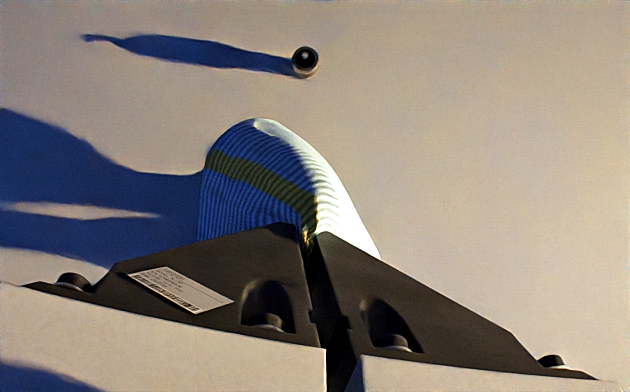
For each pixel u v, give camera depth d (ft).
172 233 0.917
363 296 0.305
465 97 0.917
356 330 0.256
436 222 0.923
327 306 0.313
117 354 0.189
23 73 0.905
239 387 0.192
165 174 0.914
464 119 0.918
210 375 0.193
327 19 0.911
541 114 0.920
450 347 0.260
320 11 0.910
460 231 0.924
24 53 0.904
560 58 0.918
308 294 0.289
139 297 0.234
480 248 0.925
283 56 0.911
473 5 0.913
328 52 0.912
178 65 0.909
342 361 0.250
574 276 0.929
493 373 0.229
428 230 0.923
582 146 0.923
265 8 0.909
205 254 0.312
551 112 0.920
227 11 0.908
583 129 0.922
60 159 0.911
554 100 0.920
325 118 0.915
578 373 0.255
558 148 0.922
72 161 0.911
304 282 0.306
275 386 0.197
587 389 0.232
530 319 0.930
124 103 0.910
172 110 0.911
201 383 0.189
